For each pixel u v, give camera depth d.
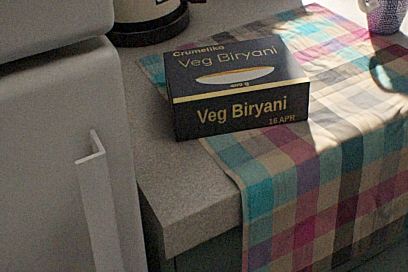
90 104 0.376
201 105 0.560
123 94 0.390
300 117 0.591
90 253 0.431
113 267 0.405
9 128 0.352
